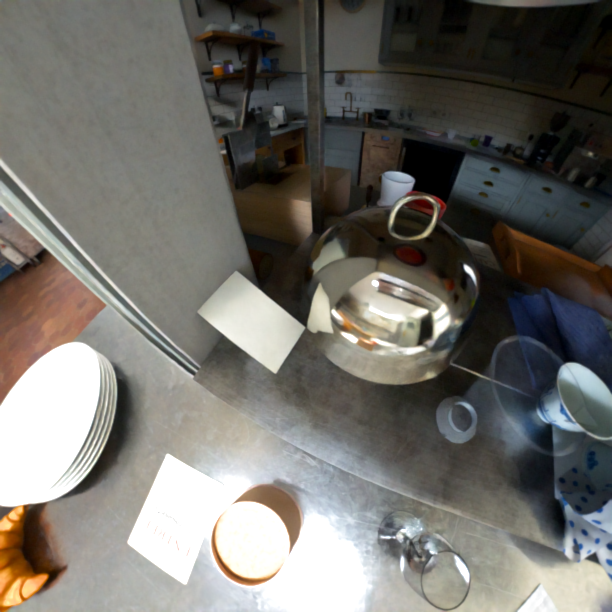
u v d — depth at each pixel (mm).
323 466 244
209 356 275
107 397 254
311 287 251
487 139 1487
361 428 218
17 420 213
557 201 1259
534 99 1136
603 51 682
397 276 188
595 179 1000
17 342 1402
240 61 1214
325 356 271
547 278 422
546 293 281
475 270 205
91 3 51
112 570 153
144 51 80
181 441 260
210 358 273
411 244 193
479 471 176
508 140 1473
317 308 244
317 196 357
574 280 418
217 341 287
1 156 54
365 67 1572
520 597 128
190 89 116
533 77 930
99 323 391
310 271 258
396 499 213
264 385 251
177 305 203
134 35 72
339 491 225
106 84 75
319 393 244
